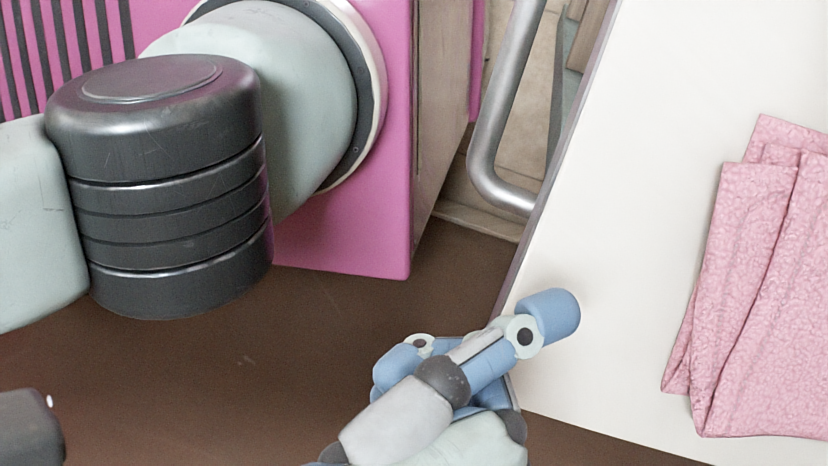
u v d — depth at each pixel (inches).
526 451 7.70
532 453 32.02
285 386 31.79
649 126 10.42
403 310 39.04
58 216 13.23
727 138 10.21
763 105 9.82
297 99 17.98
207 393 30.05
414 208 25.11
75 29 23.19
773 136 9.83
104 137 12.50
